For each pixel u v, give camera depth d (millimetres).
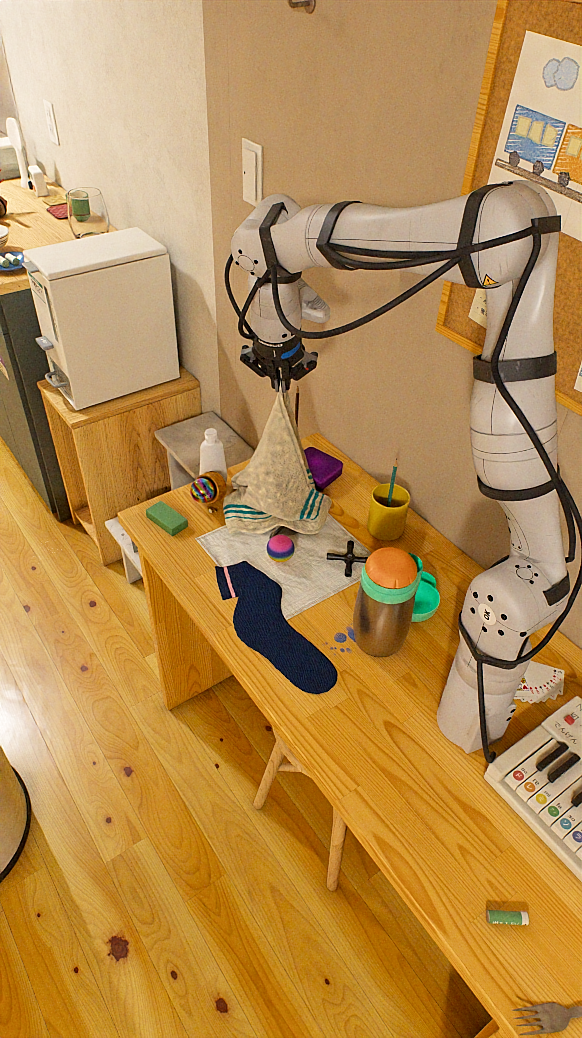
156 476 2135
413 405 1273
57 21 1897
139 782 1705
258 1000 1382
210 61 1387
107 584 2173
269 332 997
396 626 1063
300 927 1480
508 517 830
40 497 2463
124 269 1723
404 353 1240
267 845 1604
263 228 820
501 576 817
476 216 634
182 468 2021
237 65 1321
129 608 2105
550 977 803
